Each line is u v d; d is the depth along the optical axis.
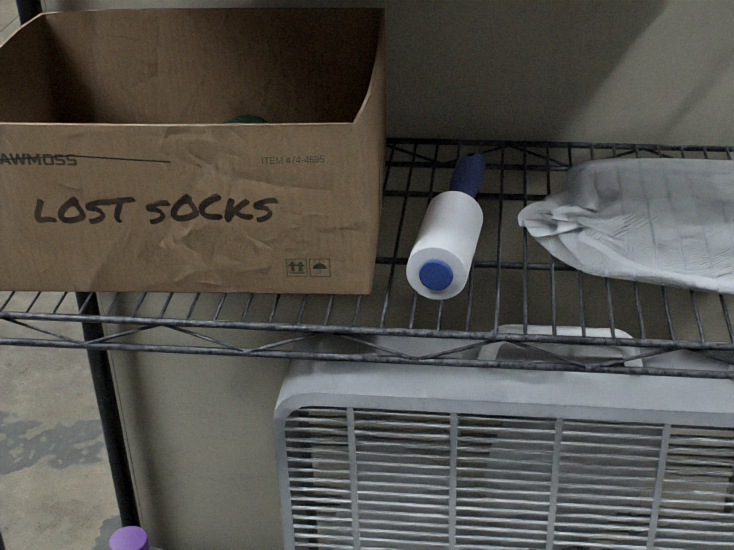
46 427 2.032
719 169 1.128
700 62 1.148
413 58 1.182
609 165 1.104
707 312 1.307
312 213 0.909
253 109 1.159
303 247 0.927
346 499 1.080
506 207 1.264
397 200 1.275
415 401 1.005
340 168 0.888
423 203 1.274
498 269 0.980
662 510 1.039
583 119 1.197
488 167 1.218
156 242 0.932
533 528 1.114
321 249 0.927
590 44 1.152
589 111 1.191
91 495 1.877
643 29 1.137
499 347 1.065
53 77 1.152
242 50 1.125
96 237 0.933
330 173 0.889
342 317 1.372
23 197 0.918
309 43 1.116
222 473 1.535
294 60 1.127
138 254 0.940
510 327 1.014
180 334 1.415
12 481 1.912
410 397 1.004
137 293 1.388
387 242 1.307
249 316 1.387
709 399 0.990
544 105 1.193
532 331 1.010
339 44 1.115
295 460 1.057
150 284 0.957
